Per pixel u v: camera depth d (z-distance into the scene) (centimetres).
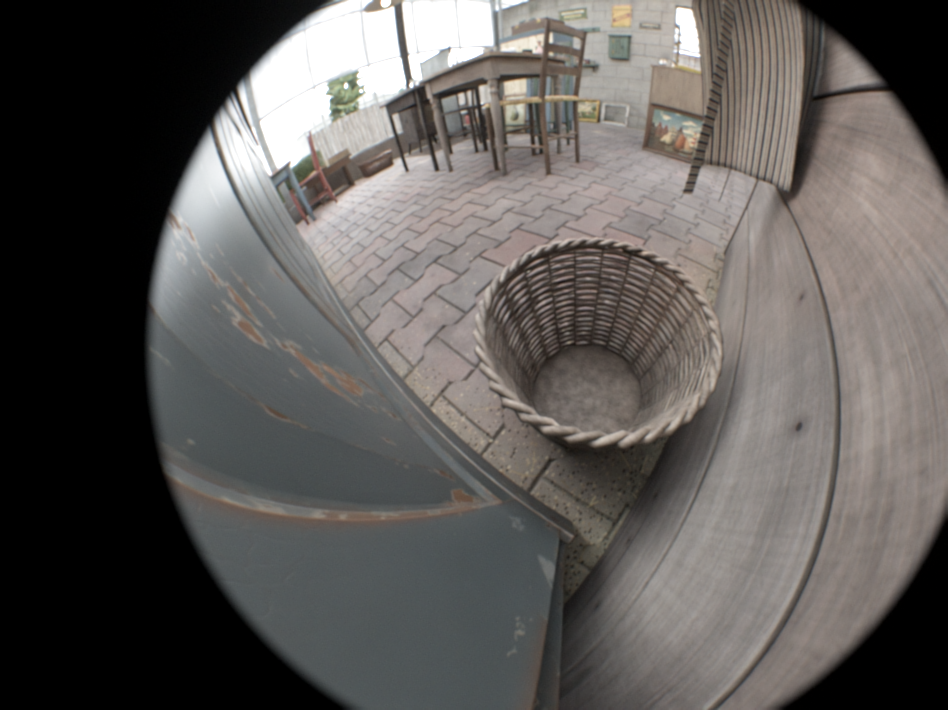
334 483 5.5
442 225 88.8
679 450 32.1
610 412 45.9
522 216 88.0
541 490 39.1
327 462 5.9
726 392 26.5
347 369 17.2
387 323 60.2
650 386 44.2
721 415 24.7
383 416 16.4
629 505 37.2
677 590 11.1
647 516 27.2
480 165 137.4
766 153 21.6
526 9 118.9
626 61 169.9
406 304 63.8
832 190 10.8
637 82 192.5
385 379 31.1
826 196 12.1
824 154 11.2
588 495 38.4
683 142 141.0
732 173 155.2
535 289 37.7
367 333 58.5
